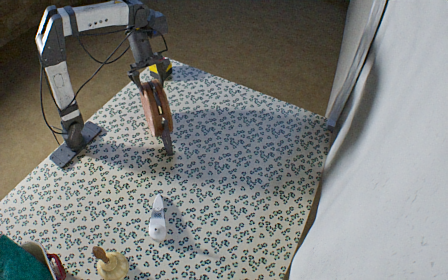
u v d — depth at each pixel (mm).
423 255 140
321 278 344
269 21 3227
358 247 281
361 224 320
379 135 422
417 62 338
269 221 684
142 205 726
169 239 650
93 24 686
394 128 342
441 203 150
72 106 760
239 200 739
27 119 2012
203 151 875
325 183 735
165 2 3604
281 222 679
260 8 3497
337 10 3543
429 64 276
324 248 425
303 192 747
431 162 203
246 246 631
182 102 1047
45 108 2115
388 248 200
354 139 604
